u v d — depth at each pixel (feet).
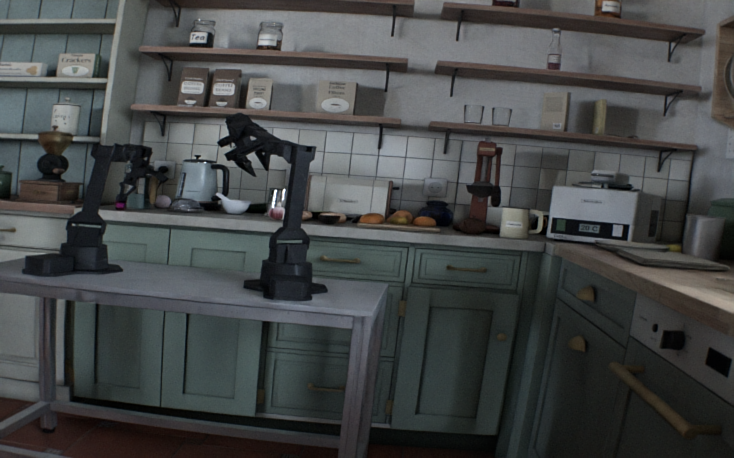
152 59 9.298
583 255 5.797
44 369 7.255
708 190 8.556
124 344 7.746
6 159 9.432
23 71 8.665
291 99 9.286
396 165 9.247
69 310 8.125
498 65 8.416
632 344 4.557
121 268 6.434
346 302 5.703
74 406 7.250
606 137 8.453
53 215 8.011
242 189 9.359
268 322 7.730
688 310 3.530
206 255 7.599
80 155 9.383
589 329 5.632
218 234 7.546
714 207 6.364
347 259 7.595
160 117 9.378
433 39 9.127
